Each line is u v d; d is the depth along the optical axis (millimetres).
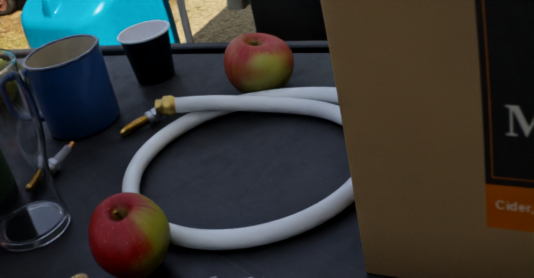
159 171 644
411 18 357
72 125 721
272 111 684
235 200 581
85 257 554
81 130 725
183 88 785
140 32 827
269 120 684
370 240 456
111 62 899
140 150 652
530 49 336
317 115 661
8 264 565
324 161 603
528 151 368
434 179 406
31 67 732
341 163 596
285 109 677
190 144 675
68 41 756
